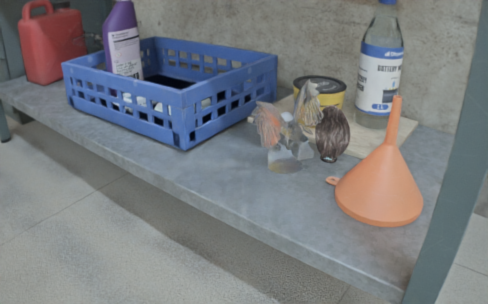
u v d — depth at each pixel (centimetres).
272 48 104.1
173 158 69.2
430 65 79.0
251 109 82.4
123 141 75.2
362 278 45.1
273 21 100.3
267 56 84.9
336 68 94.5
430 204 56.1
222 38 113.7
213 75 97.5
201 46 95.2
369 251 47.9
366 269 45.2
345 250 48.3
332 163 67.2
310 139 73.8
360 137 73.2
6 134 119.5
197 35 119.5
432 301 37.5
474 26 69.3
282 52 102.7
